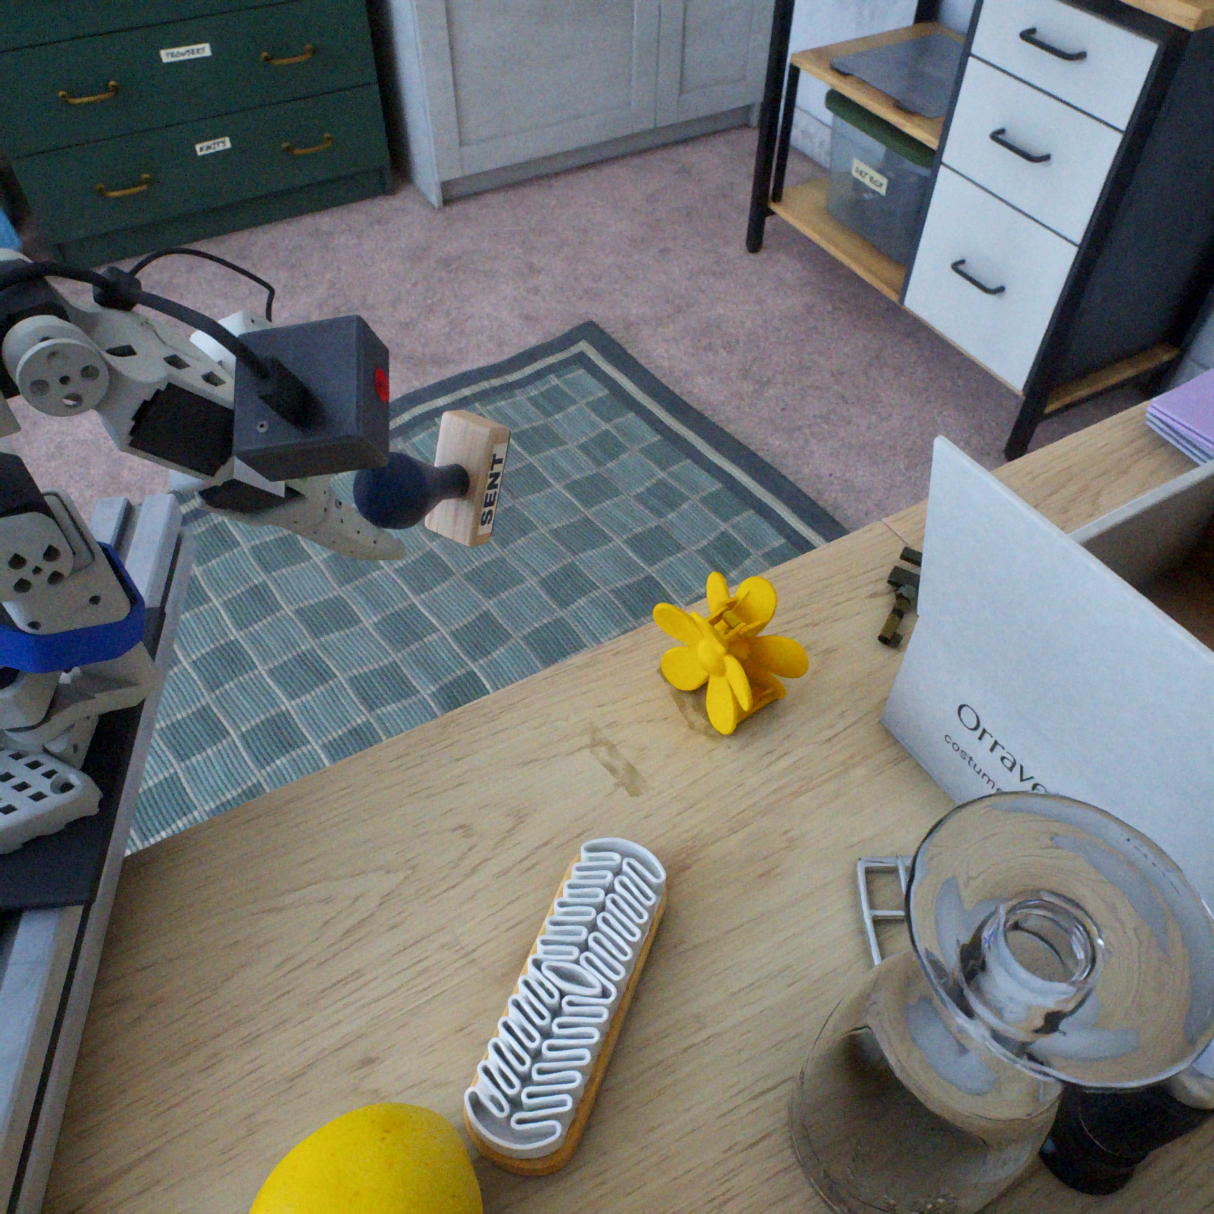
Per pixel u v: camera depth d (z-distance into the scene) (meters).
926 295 2.001
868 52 2.104
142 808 1.437
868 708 0.498
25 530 0.319
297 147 2.364
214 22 2.107
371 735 1.524
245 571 1.734
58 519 0.361
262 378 0.283
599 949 0.385
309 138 2.365
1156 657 0.296
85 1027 0.393
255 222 2.462
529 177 2.650
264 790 1.459
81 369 0.291
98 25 2.008
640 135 2.738
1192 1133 0.377
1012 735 0.410
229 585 1.712
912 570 0.559
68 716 0.400
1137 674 0.310
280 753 1.500
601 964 0.382
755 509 1.858
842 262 2.212
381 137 2.451
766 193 2.326
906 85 2.002
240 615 1.670
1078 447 0.630
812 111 2.709
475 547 1.781
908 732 0.475
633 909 0.402
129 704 0.408
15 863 0.387
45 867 0.386
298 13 2.176
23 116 2.046
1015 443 1.929
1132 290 1.807
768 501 1.873
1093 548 0.468
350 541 0.404
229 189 2.349
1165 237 1.743
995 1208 0.359
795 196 2.361
